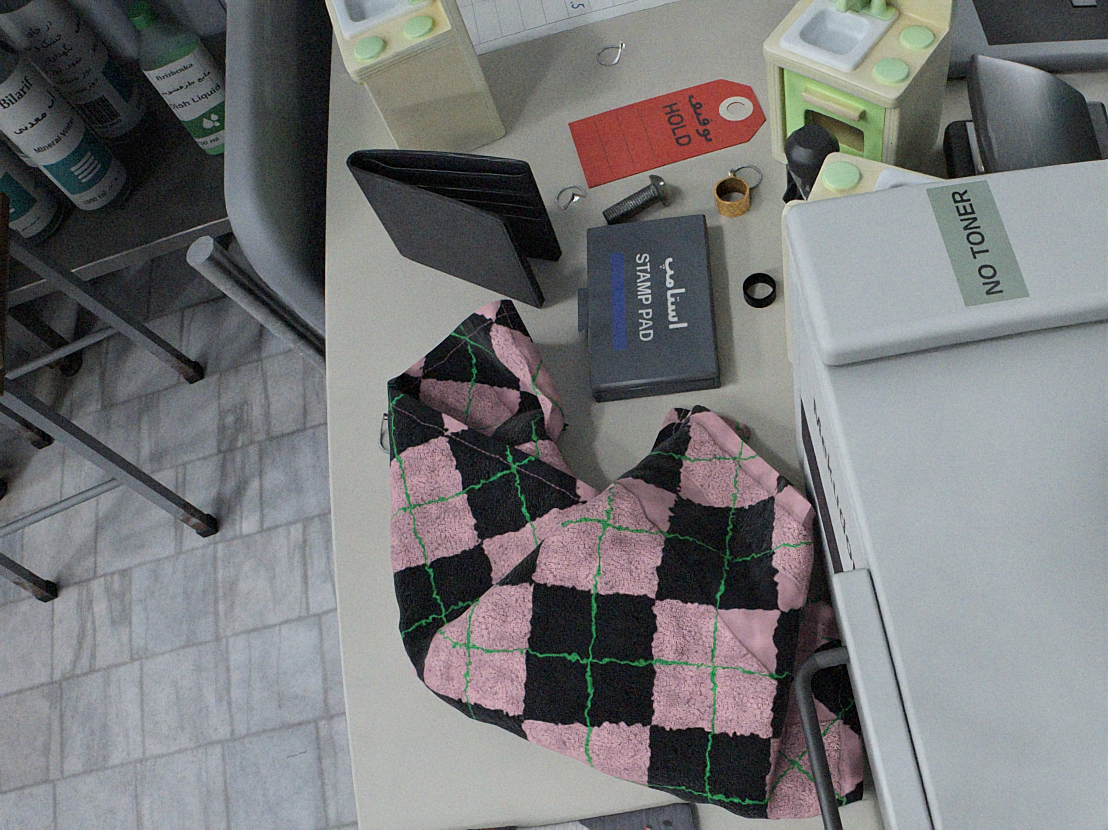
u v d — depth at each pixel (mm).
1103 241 311
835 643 483
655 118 573
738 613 438
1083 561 298
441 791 467
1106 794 280
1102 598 295
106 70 1127
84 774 1209
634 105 576
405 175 481
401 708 477
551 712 443
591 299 518
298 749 1223
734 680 445
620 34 594
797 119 522
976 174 540
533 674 438
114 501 1315
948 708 286
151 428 1346
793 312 358
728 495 475
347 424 518
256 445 1337
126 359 1379
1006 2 584
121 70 1161
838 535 372
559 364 527
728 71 585
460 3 605
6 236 930
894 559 297
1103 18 581
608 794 468
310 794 1208
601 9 600
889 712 287
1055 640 291
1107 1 586
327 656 1255
